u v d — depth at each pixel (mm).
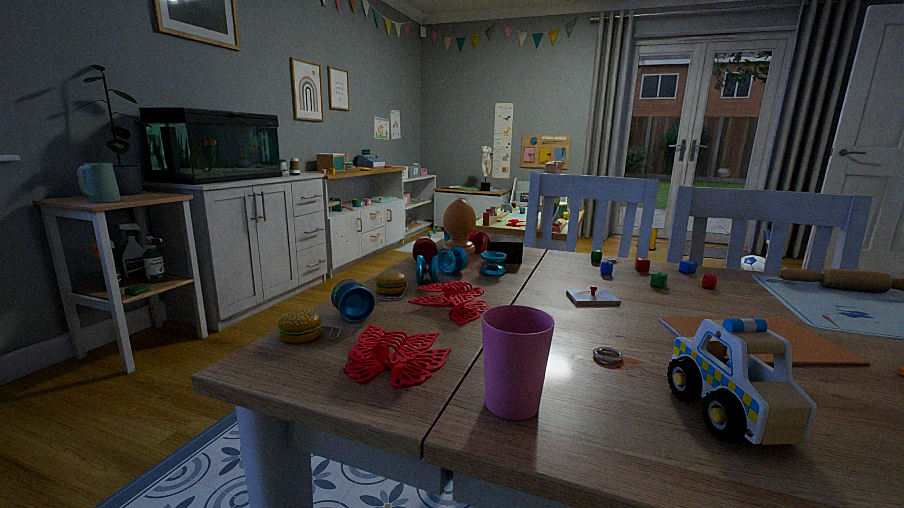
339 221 3148
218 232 2175
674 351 498
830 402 473
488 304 725
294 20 3062
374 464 500
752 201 1072
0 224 1701
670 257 1132
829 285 846
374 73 4119
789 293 817
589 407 454
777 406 369
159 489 1254
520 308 463
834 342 620
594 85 4262
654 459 381
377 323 647
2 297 1732
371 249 3628
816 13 3662
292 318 579
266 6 2814
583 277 892
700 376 453
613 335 625
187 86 2366
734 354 401
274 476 541
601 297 756
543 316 447
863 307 754
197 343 2136
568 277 889
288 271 2695
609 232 4918
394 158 4686
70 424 1525
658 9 4087
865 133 3220
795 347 590
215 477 1303
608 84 4353
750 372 439
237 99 2684
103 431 1493
